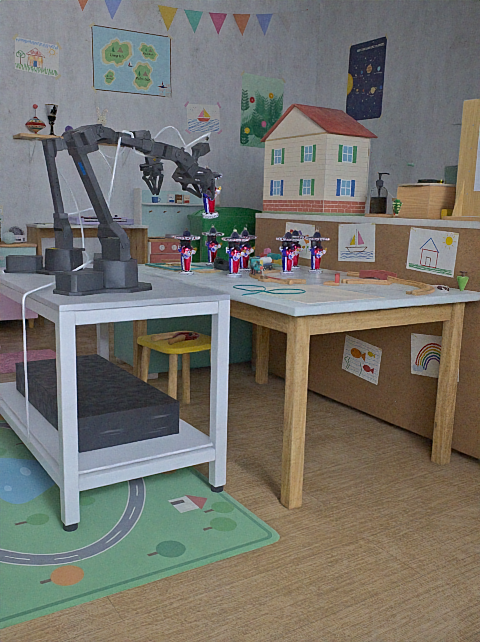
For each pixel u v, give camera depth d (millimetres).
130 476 1637
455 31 4194
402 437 2298
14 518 1627
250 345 3248
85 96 4422
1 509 1673
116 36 4463
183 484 1854
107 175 4604
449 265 2077
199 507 1714
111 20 4427
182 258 2224
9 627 1214
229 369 3202
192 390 2819
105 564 1430
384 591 1362
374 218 2358
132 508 1698
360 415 2534
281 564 1456
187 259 2219
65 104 4359
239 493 1814
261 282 2068
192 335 2470
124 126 4609
